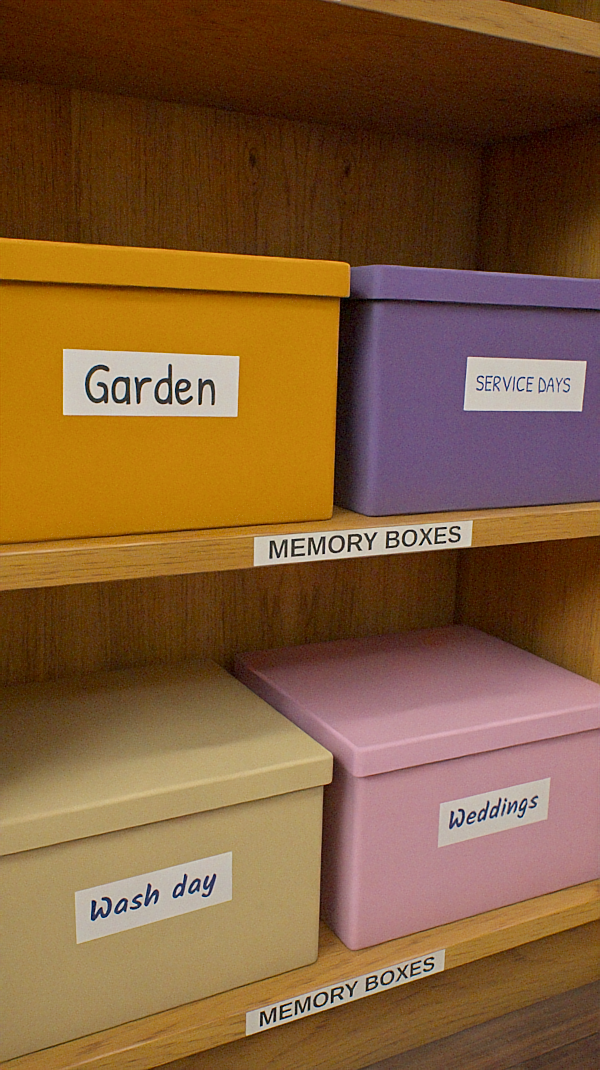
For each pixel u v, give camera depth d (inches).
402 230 36.92
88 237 31.61
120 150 31.54
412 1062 30.03
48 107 30.28
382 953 29.03
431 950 29.26
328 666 34.30
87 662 34.45
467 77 27.92
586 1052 30.65
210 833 25.82
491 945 30.37
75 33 24.78
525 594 37.40
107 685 31.88
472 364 26.74
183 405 23.09
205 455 23.65
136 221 32.23
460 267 38.44
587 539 34.20
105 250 21.38
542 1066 30.01
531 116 32.50
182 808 25.06
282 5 22.27
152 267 21.95
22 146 30.16
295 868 27.39
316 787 27.19
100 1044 25.01
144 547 22.46
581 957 33.51
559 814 31.82
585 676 34.77
